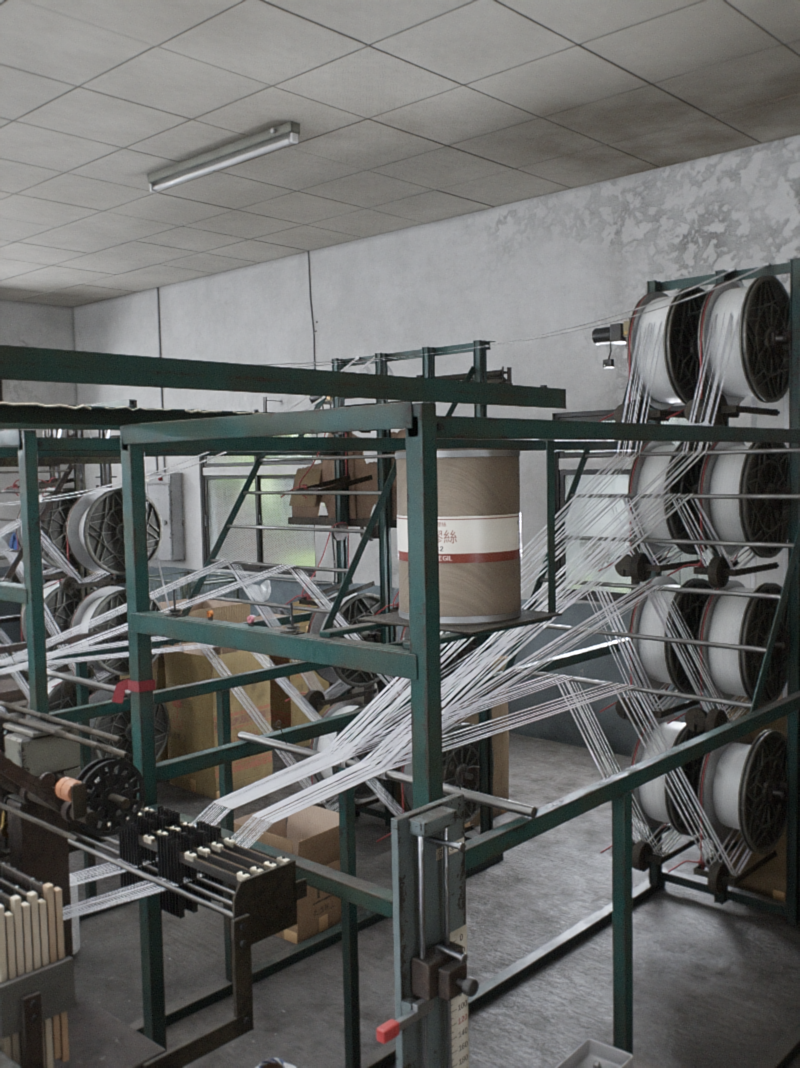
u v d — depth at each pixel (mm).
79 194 6132
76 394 10339
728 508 3631
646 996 3413
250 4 3680
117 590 5262
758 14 3844
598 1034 3191
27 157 5399
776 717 2877
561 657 3675
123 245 7519
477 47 4098
